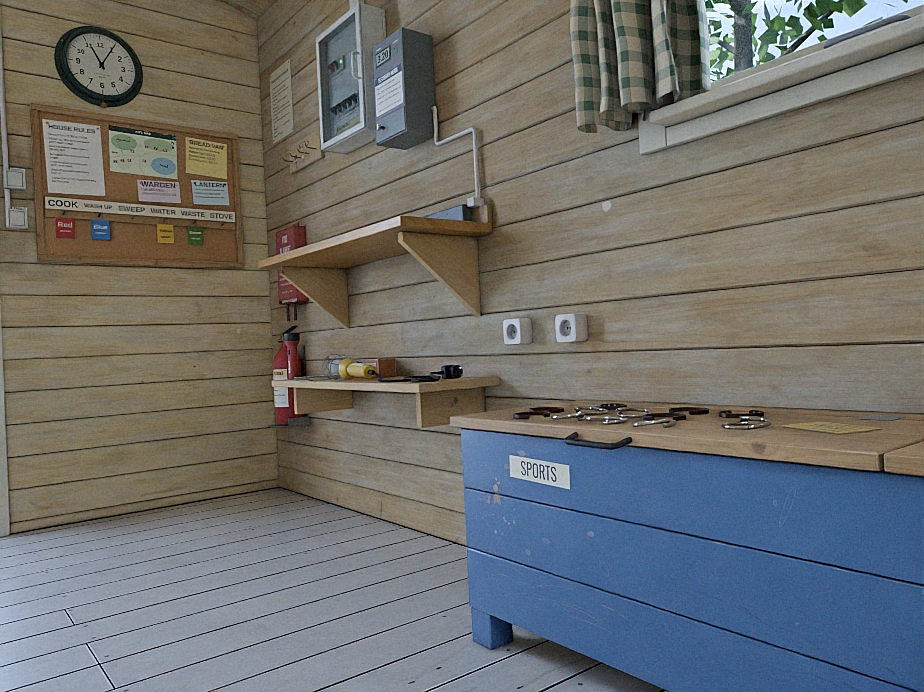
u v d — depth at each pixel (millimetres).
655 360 1507
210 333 2956
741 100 1303
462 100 1998
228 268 3013
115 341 2731
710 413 1239
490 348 1938
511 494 1287
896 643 787
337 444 2668
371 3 2365
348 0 2486
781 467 883
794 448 857
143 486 2775
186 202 2902
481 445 1351
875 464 786
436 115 2079
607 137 1590
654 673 1048
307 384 2238
